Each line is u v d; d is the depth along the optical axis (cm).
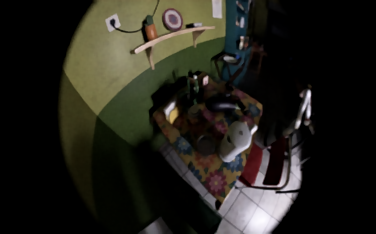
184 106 68.4
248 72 218.1
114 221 9.6
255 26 262.4
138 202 30.0
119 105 51.3
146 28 33.3
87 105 28.5
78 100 20.0
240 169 34.5
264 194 52.7
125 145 61.9
